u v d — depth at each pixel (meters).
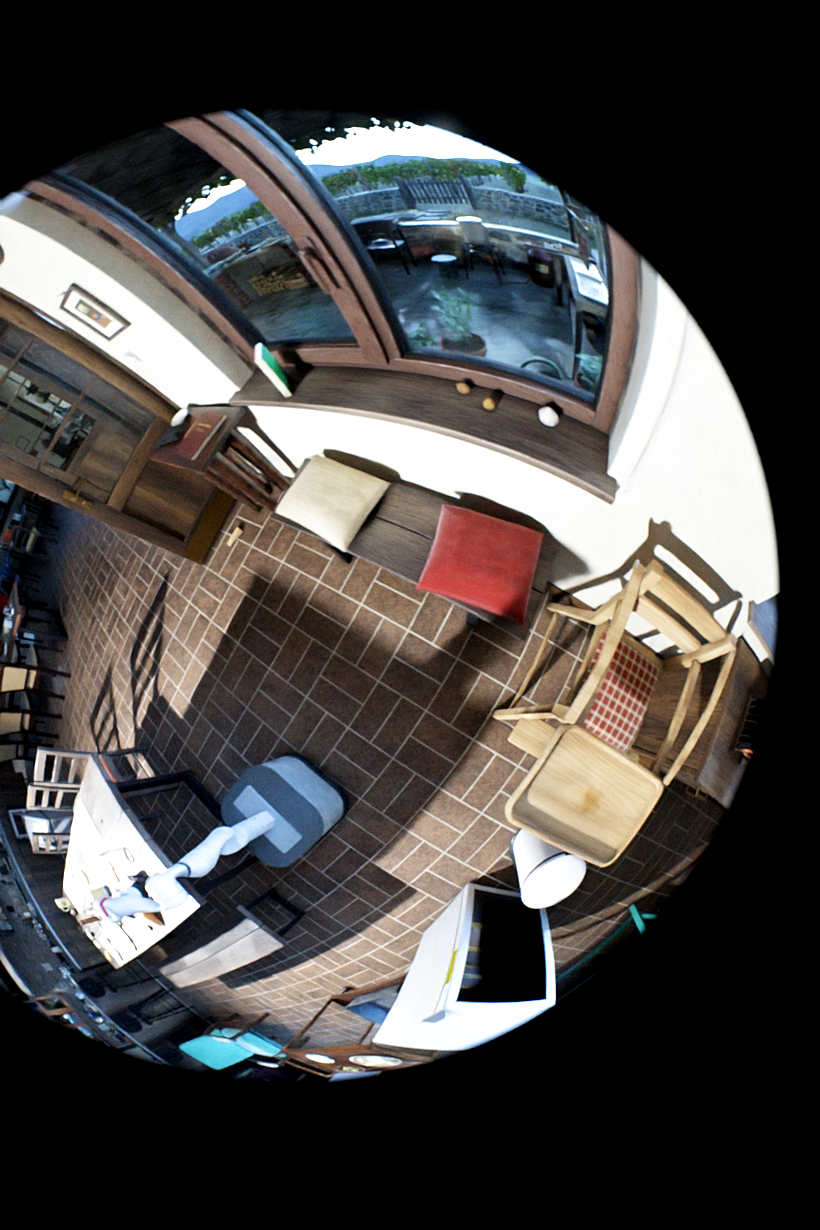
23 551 3.814
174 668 2.084
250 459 1.377
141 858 0.912
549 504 0.644
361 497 1.045
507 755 1.016
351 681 1.473
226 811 1.290
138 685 2.258
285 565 1.818
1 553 5.158
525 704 1.038
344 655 1.523
